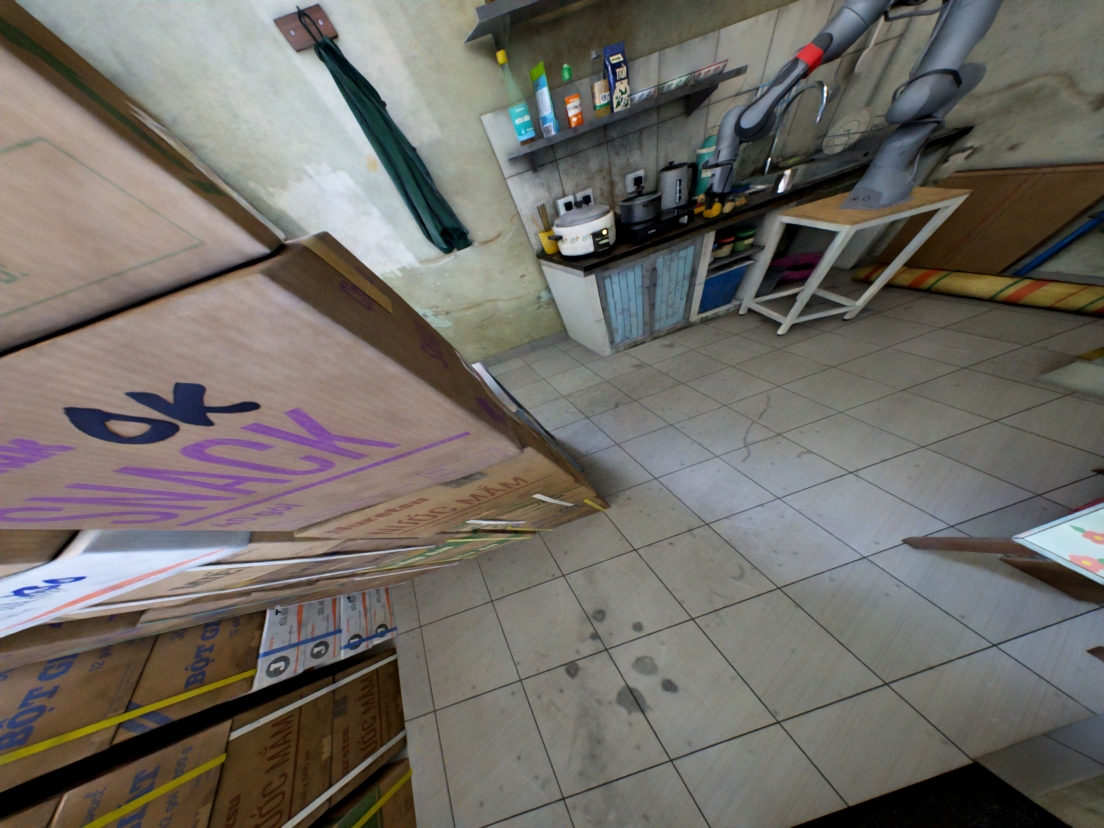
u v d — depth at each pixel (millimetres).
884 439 1091
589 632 909
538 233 1393
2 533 209
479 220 1318
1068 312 1269
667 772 685
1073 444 931
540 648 912
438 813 730
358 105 863
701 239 1319
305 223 1138
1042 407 1030
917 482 967
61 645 376
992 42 1079
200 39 753
